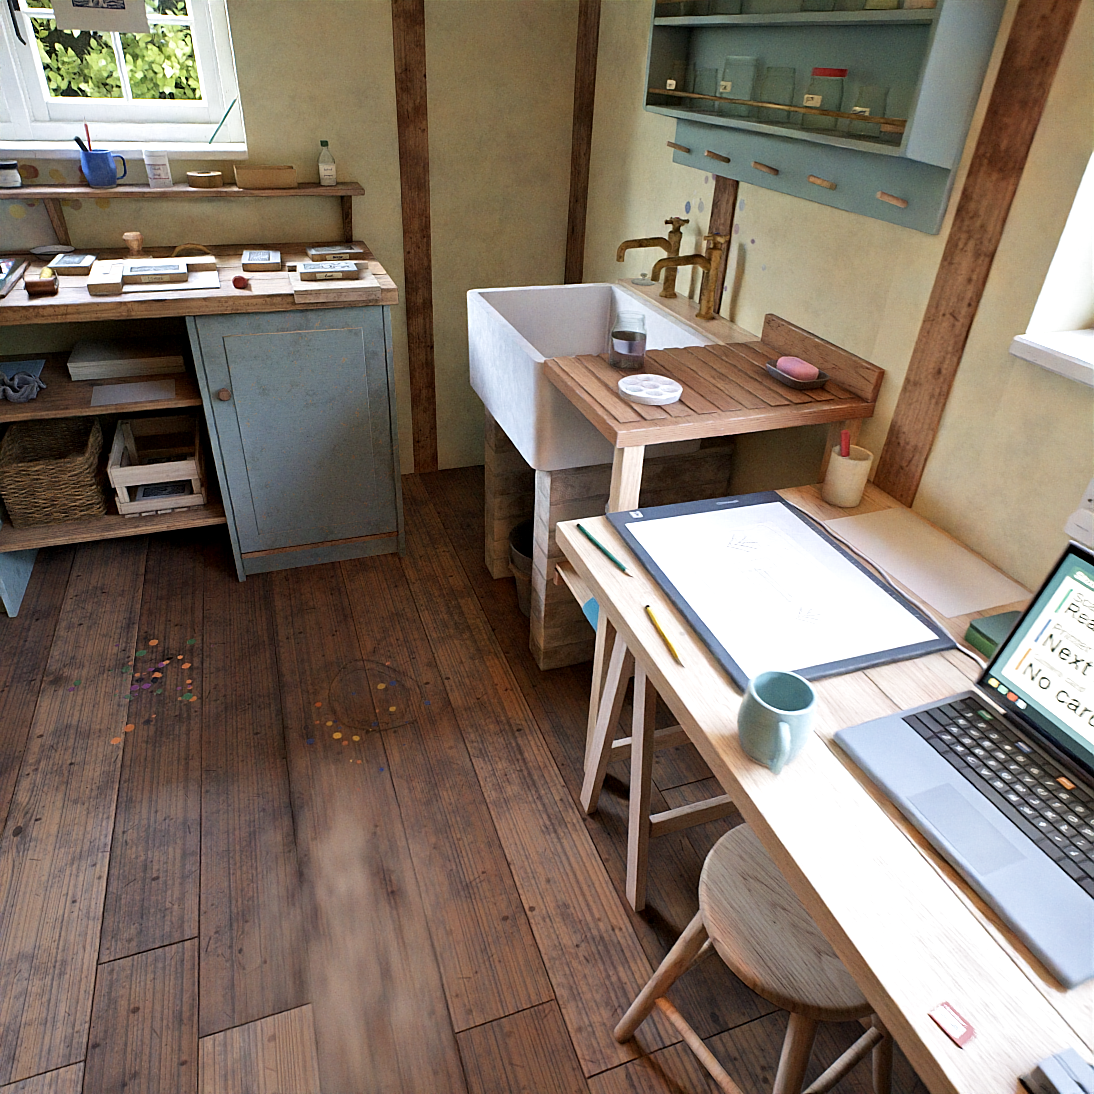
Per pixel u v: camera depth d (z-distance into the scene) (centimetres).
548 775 183.3
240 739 188.7
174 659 211.7
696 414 141.4
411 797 176.3
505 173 263.0
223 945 145.9
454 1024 135.9
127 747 185.1
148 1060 129.1
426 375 289.4
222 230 243.3
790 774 90.4
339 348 215.7
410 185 254.2
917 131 120.1
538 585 203.9
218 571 247.2
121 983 139.4
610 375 155.5
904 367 143.1
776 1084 106.1
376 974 142.6
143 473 224.9
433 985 141.3
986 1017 68.1
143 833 165.5
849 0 140.4
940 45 114.2
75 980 139.4
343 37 228.3
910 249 137.9
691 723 98.5
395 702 201.5
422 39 234.5
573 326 224.0
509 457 228.1
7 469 213.1
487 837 168.2
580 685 209.8
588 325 225.5
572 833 170.0
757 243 178.6
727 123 163.5
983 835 82.3
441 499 292.3
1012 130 115.9
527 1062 131.2
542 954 147.0
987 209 121.6
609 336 227.6
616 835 170.0
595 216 257.7
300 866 160.5
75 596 233.3
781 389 152.8
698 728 96.9
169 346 236.6
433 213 261.8
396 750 187.8
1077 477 115.2
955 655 110.0
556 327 222.4
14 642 214.9
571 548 131.0
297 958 144.4
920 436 141.0
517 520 240.7
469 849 165.5
